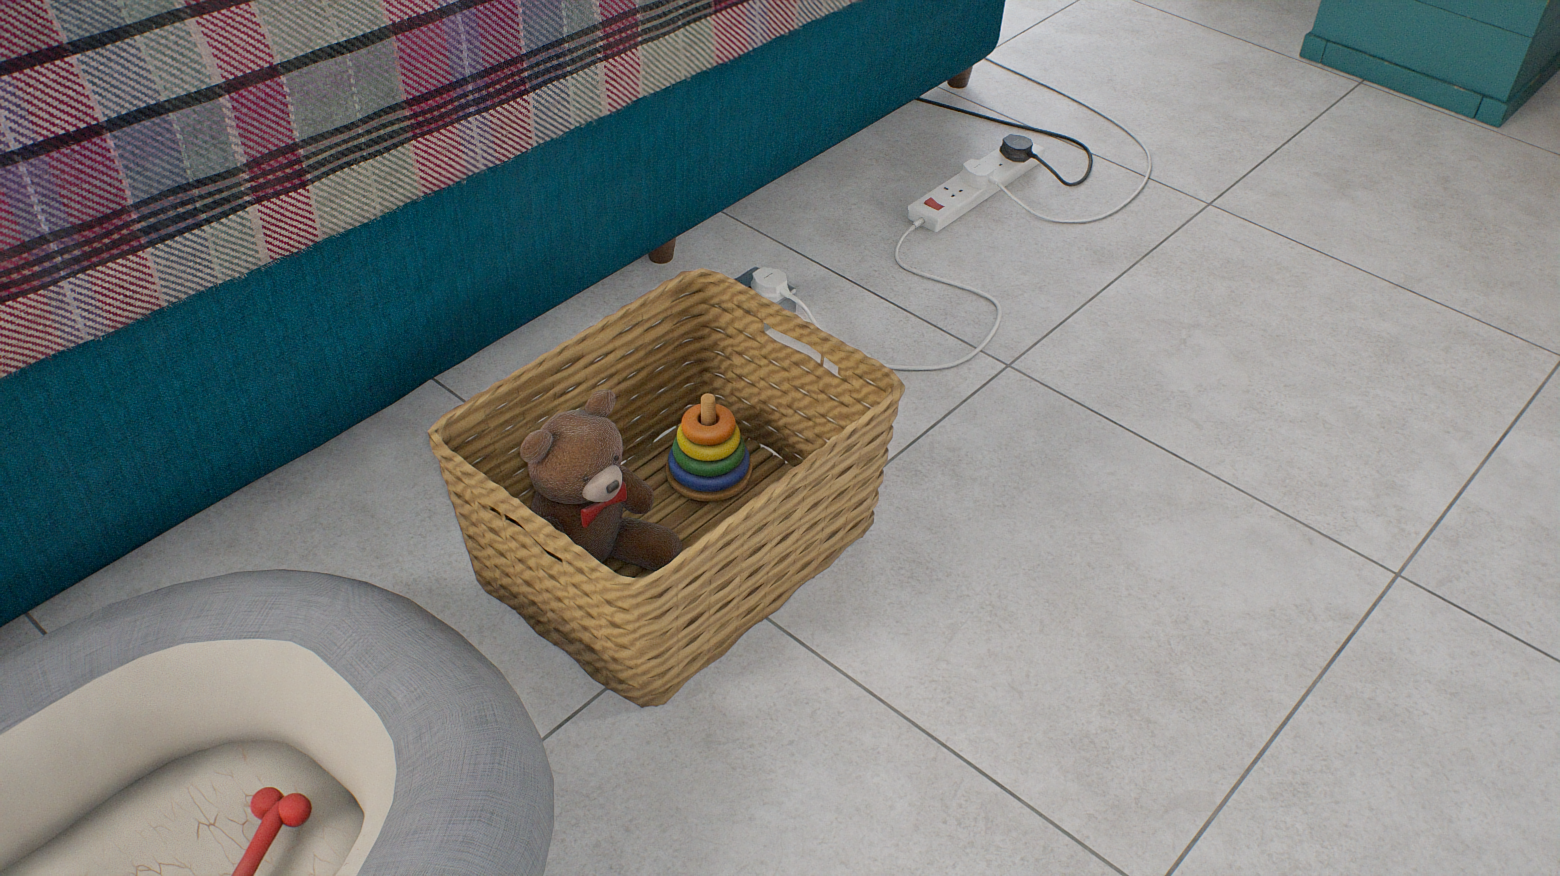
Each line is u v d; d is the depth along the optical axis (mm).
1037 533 1789
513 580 1601
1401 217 2360
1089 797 1499
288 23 1450
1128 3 2948
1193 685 1614
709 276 1787
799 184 2391
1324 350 2085
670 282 1773
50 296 1373
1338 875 1437
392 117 1586
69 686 1342
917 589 1713
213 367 1576
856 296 2156
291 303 1619
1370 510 1835
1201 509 1828
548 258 1921
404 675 1349
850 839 1454
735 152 2126
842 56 2221
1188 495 1847
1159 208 2362
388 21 1530
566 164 1858
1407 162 2494
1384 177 2454
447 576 1710
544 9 1681
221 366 1584
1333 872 1439
